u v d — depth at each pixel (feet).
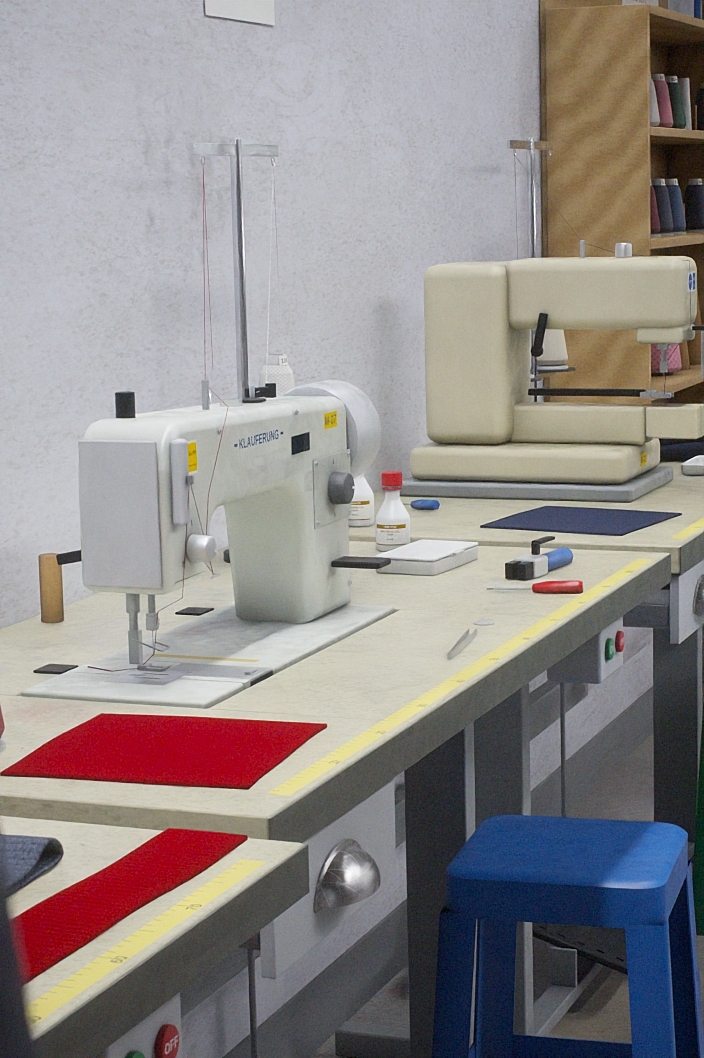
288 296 9.749
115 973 4.135
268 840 4.969
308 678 6.635
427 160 11.354
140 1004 4.197
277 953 5.272
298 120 9.791
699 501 10.189
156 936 4.335
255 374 9.447
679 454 11.659
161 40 8.531
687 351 14.779
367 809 5.798
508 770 9.590
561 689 11.584
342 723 6.057
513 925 8.685
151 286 8.518
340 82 10.231
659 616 9.074
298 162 9.805
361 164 10.506
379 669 6.737
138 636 6.642
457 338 10.545
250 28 9.289
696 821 11.676
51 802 5.369
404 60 10.999
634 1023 7.759
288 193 9.713
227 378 9.186
